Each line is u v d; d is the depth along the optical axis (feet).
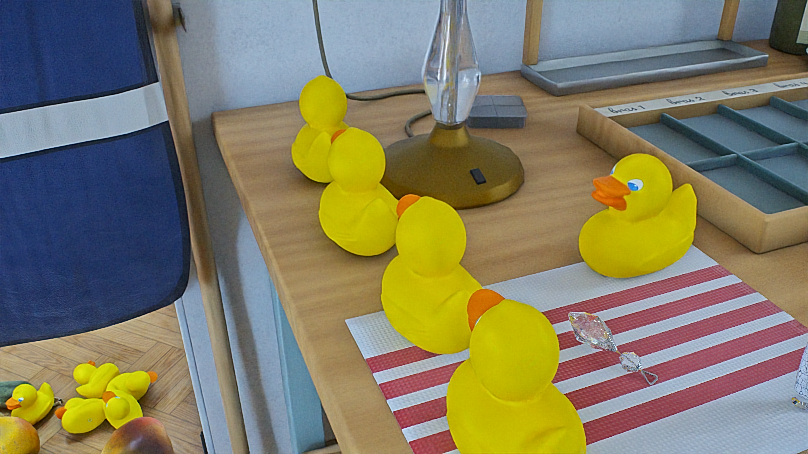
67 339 5.282
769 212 1.868
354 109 2.624
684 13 3.259
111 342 5.253
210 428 3.393
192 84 2.576
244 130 2.456
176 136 2.522
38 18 1.921
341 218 1.691
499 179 1.998
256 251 3.017
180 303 3.233
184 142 2.535
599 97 2.730
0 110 1.985
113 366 4.776
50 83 2.017
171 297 2.604
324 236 1.839
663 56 3.166
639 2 3.136
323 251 1.776
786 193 1.953
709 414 1.279
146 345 5.225
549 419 1.087
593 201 1.999
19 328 2.391
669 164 2.001
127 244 2.385
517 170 2.061
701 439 1.227
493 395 1.120
